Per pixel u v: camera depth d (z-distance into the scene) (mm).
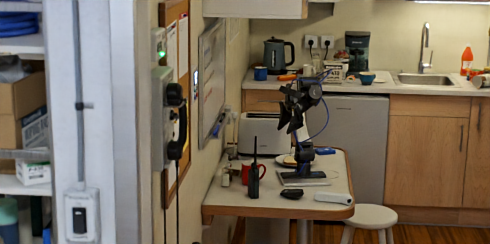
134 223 1556
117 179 1535
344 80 4807
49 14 1488
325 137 4694
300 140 3378
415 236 4701
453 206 4773
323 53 5169
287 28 5149
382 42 5116
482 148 4665
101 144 1546
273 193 3230
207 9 2901
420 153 4707
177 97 1921
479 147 4665
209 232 3368
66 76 1517
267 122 3704
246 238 4204
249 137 3723
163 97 1929
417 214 4875
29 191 1690
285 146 3734
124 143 1515
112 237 1595
